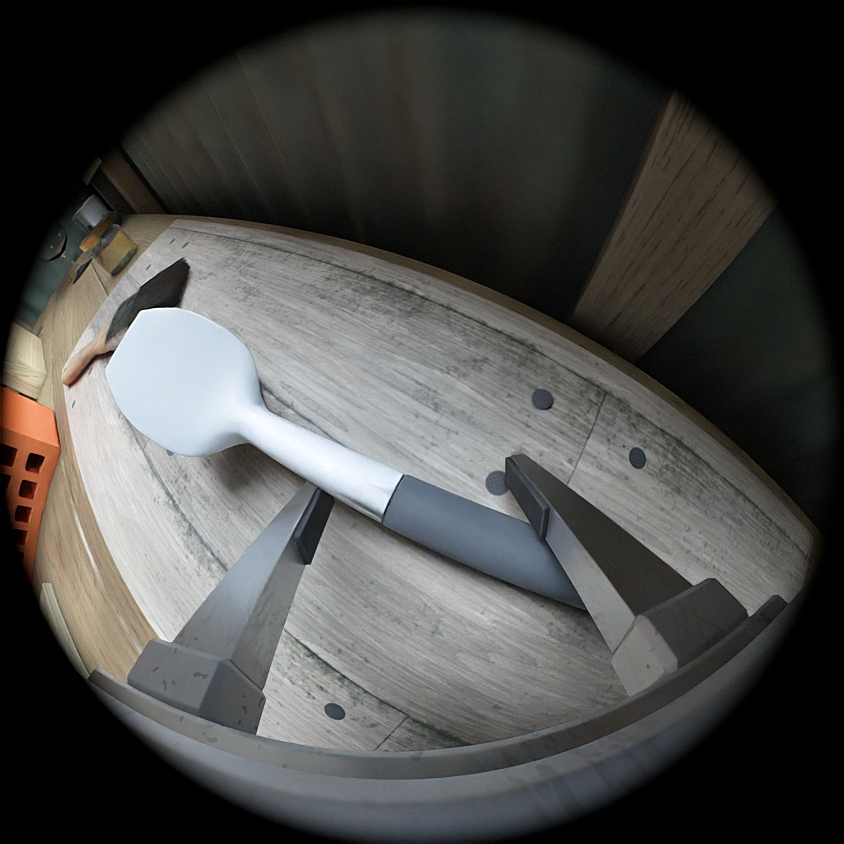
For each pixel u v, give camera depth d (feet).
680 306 0.277
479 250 0.647
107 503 0.387
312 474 0.265
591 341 0.405
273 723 0.255
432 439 0.373
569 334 0.411
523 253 0.539
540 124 0.273
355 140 0.448
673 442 0.338
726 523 0.286
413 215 0.643
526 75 0.214
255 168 0.635
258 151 0.575
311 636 0.303
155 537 0.358
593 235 0.431
